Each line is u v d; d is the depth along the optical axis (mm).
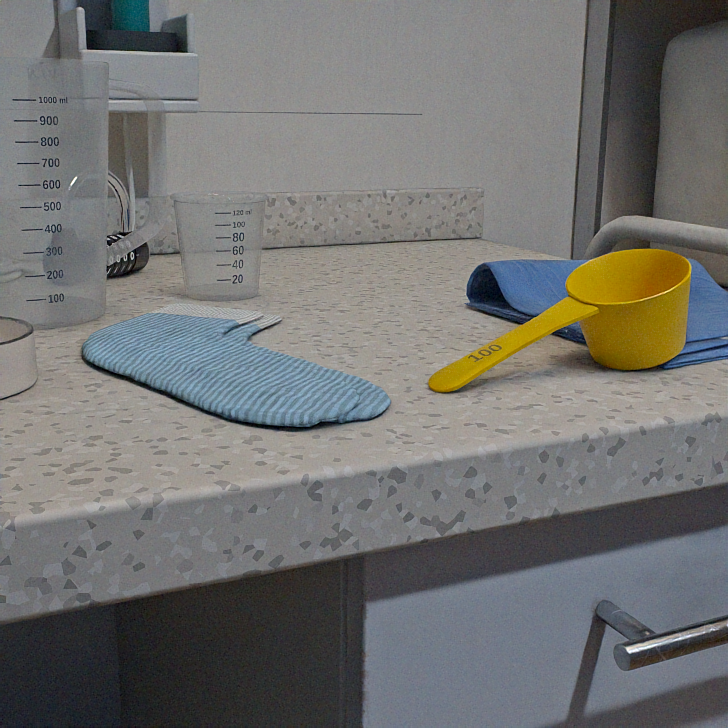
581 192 1052
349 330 592
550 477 412
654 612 487
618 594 473
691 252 994
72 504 332
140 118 856
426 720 441
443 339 573
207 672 651
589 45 1018
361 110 941
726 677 521
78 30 740
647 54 1064
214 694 640
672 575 486
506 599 445
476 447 395
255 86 892
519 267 645
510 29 987
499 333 590
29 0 799
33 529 324
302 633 478
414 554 417
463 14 962
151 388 467
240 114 892
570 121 1042
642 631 443
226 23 869
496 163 1016
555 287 647
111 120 847
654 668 496
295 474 363
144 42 766
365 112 943
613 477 427
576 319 487
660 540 477
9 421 417
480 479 397
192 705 698
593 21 1009
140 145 862
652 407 449
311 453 384
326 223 933
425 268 820
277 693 522
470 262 855
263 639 535
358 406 427
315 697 470
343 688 441
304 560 371
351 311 646
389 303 674
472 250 925
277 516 362
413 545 392
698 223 982
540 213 1053
